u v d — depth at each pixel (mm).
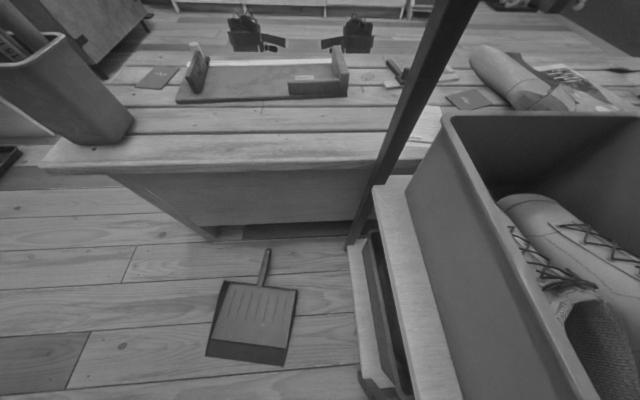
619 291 194
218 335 602
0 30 263
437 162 242
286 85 467
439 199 241
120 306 634
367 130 422
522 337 144
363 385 498
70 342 584
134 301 643
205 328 613
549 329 122
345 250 736
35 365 555
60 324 605
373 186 357
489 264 171
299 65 515
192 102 433
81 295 646
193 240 751
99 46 1165
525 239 242
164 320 620
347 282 697
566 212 271
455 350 222
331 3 1788
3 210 783
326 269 716
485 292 176
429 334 245
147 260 708
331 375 568
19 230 745
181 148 371
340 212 617
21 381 538
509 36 1828
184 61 526
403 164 395
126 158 354
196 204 521
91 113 321
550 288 171
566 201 310
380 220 325
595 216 278
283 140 391
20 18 253
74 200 817
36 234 740
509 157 292
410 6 1883
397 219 324
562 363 115
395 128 248
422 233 286
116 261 703
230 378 556
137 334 599
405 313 256
